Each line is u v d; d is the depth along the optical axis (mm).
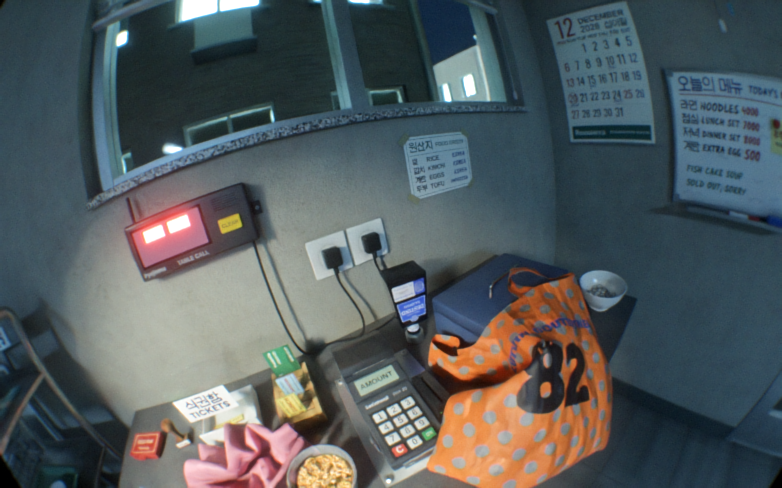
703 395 380
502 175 798
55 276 194
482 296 482
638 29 419
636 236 728
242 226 406
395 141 578
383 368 392
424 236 669
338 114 549
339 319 583
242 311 461
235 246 405
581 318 334
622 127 656
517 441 213
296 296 520
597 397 249
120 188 279
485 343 377
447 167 667
